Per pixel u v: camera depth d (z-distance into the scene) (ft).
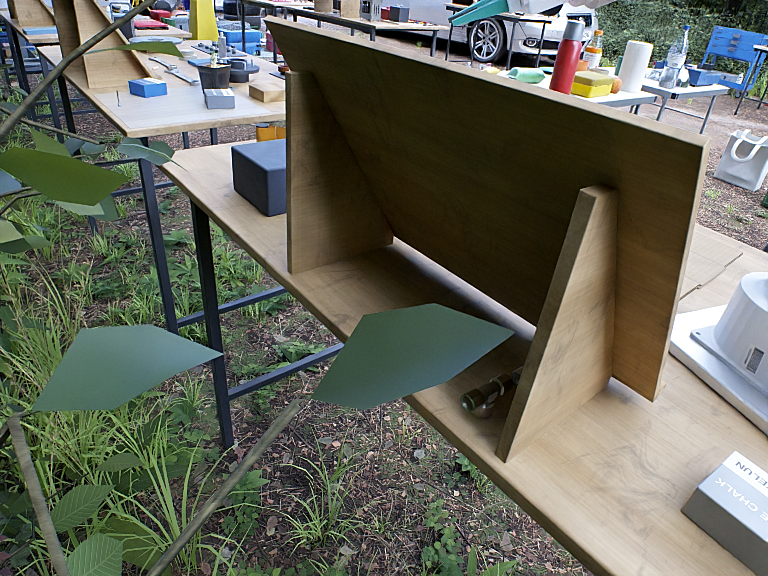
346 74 1.492
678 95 8.326
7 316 3.875
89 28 4.053
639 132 0.832
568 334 1.173
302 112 1.710
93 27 4.068
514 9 1.576
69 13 4.767
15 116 0.539
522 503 1.286
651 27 27.545
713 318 1.968
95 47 4.149
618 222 1.048
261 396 4.711
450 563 3.539
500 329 0.254
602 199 0.943
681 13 27.349
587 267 1.053
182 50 5.632
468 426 1.450
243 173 2.520
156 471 3.384
